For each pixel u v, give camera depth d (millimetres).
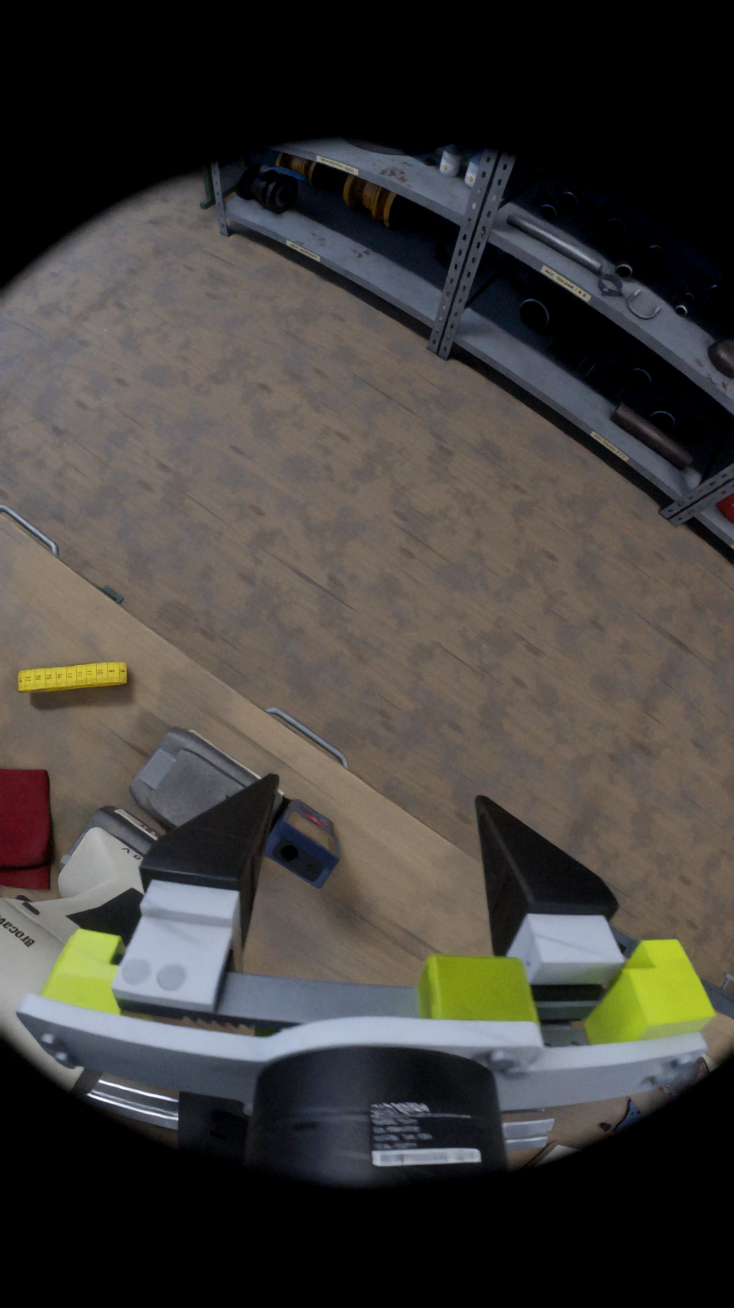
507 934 127
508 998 91
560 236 1083
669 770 1421
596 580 1486
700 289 1121
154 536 1356
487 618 1427
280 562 1384
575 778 1385
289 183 1346
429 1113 70
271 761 434
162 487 1379
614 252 1098
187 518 1374
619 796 1391
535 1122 366
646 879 1363
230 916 106
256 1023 93
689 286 1072
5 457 1340
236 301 1503
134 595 1325
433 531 1449
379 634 1385
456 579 1435
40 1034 86
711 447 1482
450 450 1497
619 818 1382
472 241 1130
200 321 1477
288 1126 70
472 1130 70
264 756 434
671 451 1402
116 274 1477
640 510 1544
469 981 94
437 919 429
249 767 431
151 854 114
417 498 1460
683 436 1465
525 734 1388
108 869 333
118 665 412
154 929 103
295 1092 75
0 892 389
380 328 1542
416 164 1080
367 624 1385
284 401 1462
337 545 1410
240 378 1459
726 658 1501
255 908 413
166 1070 89
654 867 1371
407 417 1498
